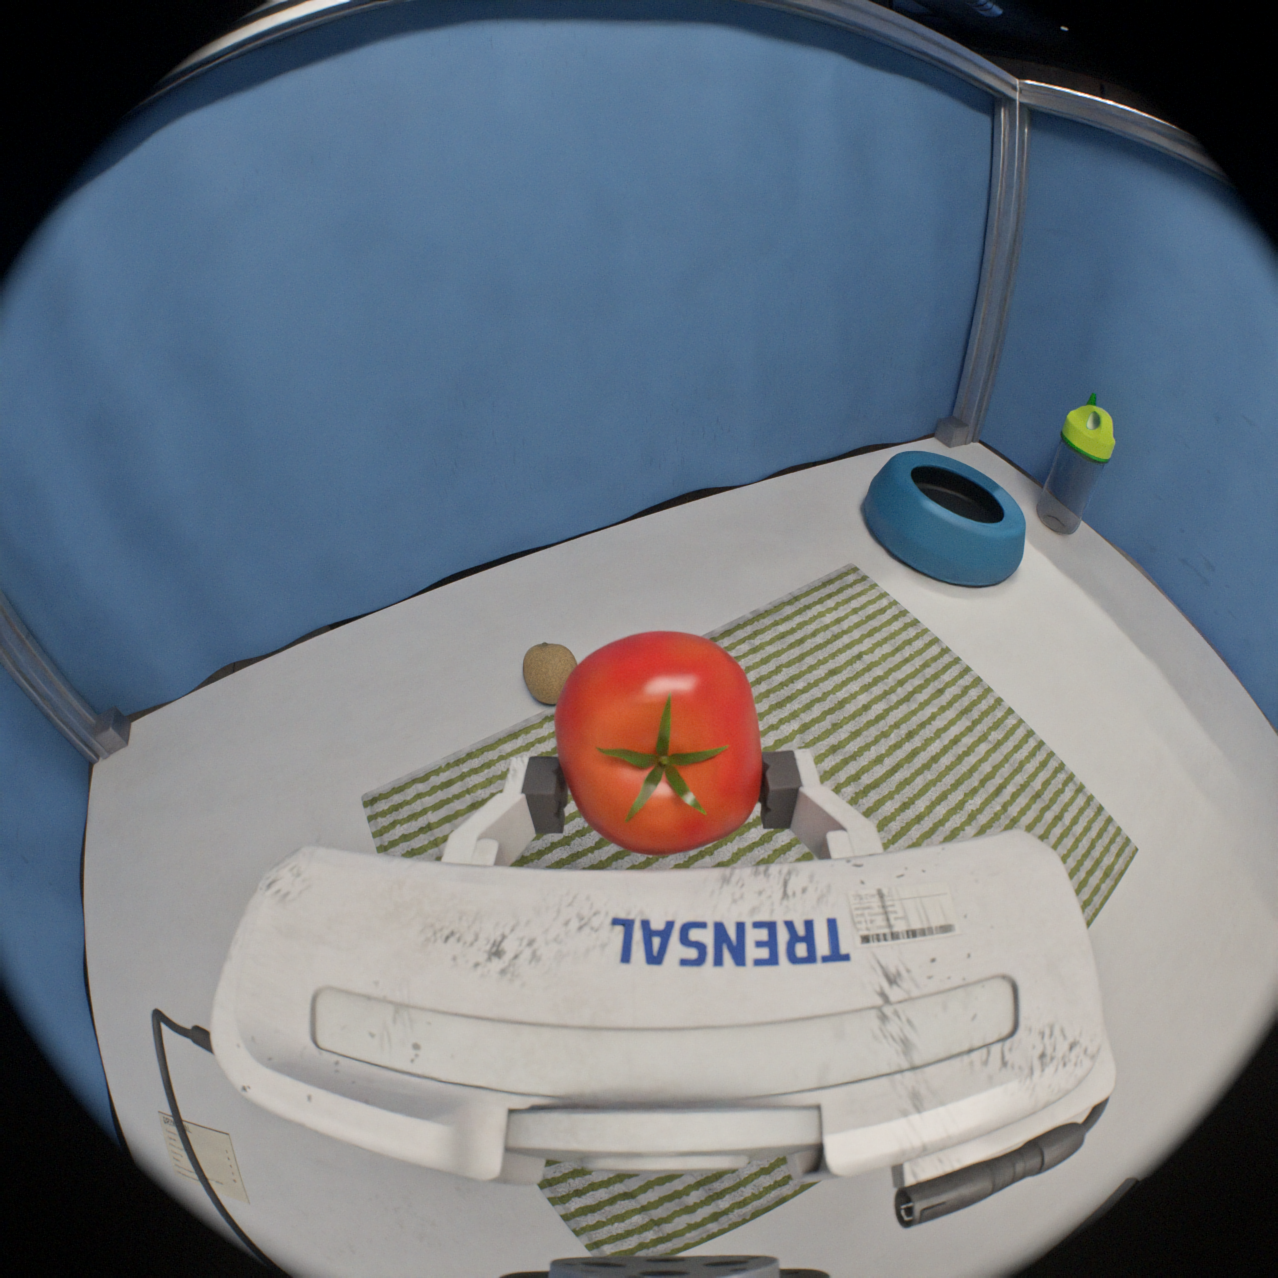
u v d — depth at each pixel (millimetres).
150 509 346
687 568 563
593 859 364
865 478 672
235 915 319
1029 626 492
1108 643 469
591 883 112
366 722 450
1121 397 480
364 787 407
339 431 409
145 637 408
